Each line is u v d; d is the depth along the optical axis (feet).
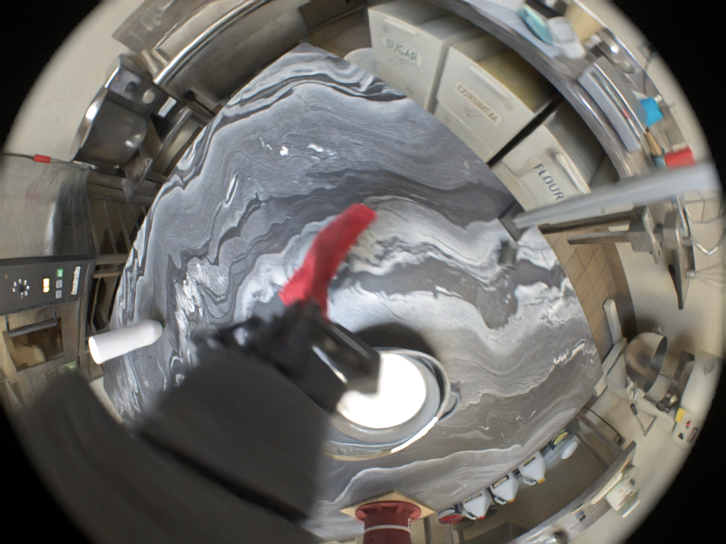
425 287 1.388
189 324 1.624
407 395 1.449
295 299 0.654
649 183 0.212
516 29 0.631
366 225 0.898
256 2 0.872
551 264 1.264
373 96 1.318
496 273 1.326
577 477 1.822
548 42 0.570
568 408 1.295
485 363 1.375
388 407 1.471
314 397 0.306
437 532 4.261
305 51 1.328
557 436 2.446
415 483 1.514
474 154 1.278
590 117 0.697
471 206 1.314
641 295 2.265
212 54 1.228
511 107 1.442
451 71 1.627
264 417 0.189
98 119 0.948
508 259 1.197
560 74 0.646
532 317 1.311
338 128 1.367
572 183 1.438
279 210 1.455
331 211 1.417
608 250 2.991
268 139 1.427
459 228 1.335
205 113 3.223
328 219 1.423
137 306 1.726
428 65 1.778
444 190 1.327
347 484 1.589
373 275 1.418
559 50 0.585
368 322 1.443
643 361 1.443
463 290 1.361
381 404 1.475
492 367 1.370
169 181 1.561
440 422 1.390
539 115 2.463
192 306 1.603
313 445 0.211
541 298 1.293
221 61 1.545
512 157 2.033
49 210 0.824
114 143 1.440
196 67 1.238
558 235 3.367
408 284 1.398
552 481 2.321
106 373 2.061
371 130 1.345
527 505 2.259
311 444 0.209
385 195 1.372
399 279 1.402
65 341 1.331
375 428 1.481
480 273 1.340
